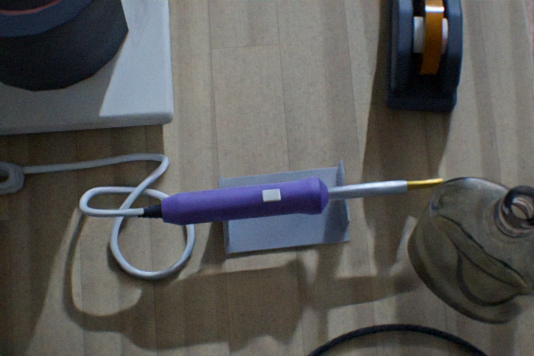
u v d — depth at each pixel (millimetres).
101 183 904
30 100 887
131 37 900
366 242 895
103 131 914
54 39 801
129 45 898
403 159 911
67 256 889
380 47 934
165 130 915
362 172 908
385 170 909
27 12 791
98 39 846
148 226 896
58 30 791
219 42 934
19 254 889
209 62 930
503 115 921
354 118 919
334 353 873
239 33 936
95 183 904
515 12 943
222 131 915
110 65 894
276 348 874
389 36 916
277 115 919
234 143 913
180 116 918
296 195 855
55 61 835
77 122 885
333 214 898
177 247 892
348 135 916
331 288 886
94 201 900
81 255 890
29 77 858
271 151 912
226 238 892
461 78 929
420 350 875
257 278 887
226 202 853
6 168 889
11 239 892
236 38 935
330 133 916
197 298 883
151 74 893
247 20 939
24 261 888
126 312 879
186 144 913
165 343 874
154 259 890
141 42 899
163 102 887
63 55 832
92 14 804
